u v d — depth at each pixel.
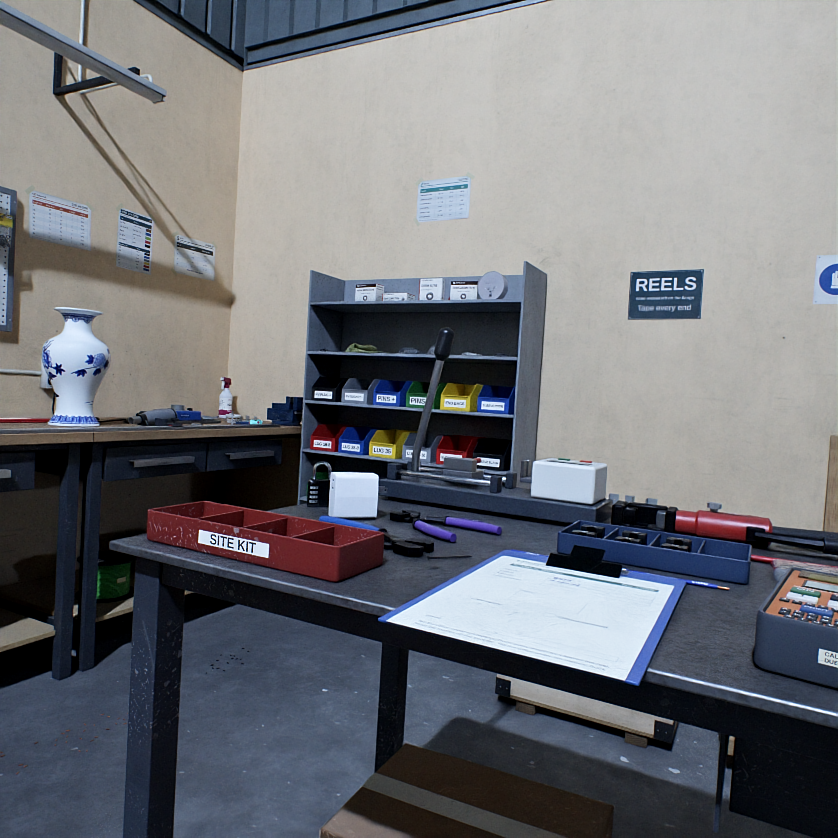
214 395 3.928
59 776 1.806
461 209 3.281
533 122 3.108
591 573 0.791
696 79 2.775
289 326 3.790
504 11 3.174
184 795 1.757
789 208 2.617
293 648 2.786
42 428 2.259
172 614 0.846
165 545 0.825
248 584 0.760
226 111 3.855
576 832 1.046
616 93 2.929
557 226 3.055
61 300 3.046
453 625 0.590
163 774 0.851
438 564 0.813
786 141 2.621
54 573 3.109
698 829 1.745
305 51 3.787
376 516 1.100
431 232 3.361
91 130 3.118
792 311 2.613
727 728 0.526
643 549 0.855
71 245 3.069
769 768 0.592
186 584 0.806
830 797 0.570
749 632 0.630
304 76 3.735
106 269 3.238
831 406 2.553
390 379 3.433
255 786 1.815
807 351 2.590
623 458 2.919
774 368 2.643
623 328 2.918
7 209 2.780
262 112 3.879
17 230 2.848
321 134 3.681
